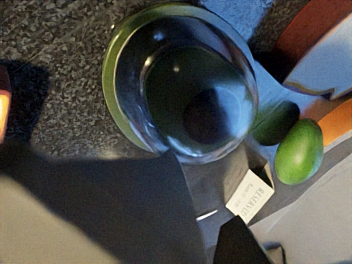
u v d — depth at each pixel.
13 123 0.189
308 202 0.799
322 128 0.271
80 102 0.186
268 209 0.531
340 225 0.697
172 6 0.123
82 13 0.137
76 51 0.155
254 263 0.071
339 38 0.143
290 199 0.537
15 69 0.158
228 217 0.463
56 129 0.201
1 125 0.155
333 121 0.260
